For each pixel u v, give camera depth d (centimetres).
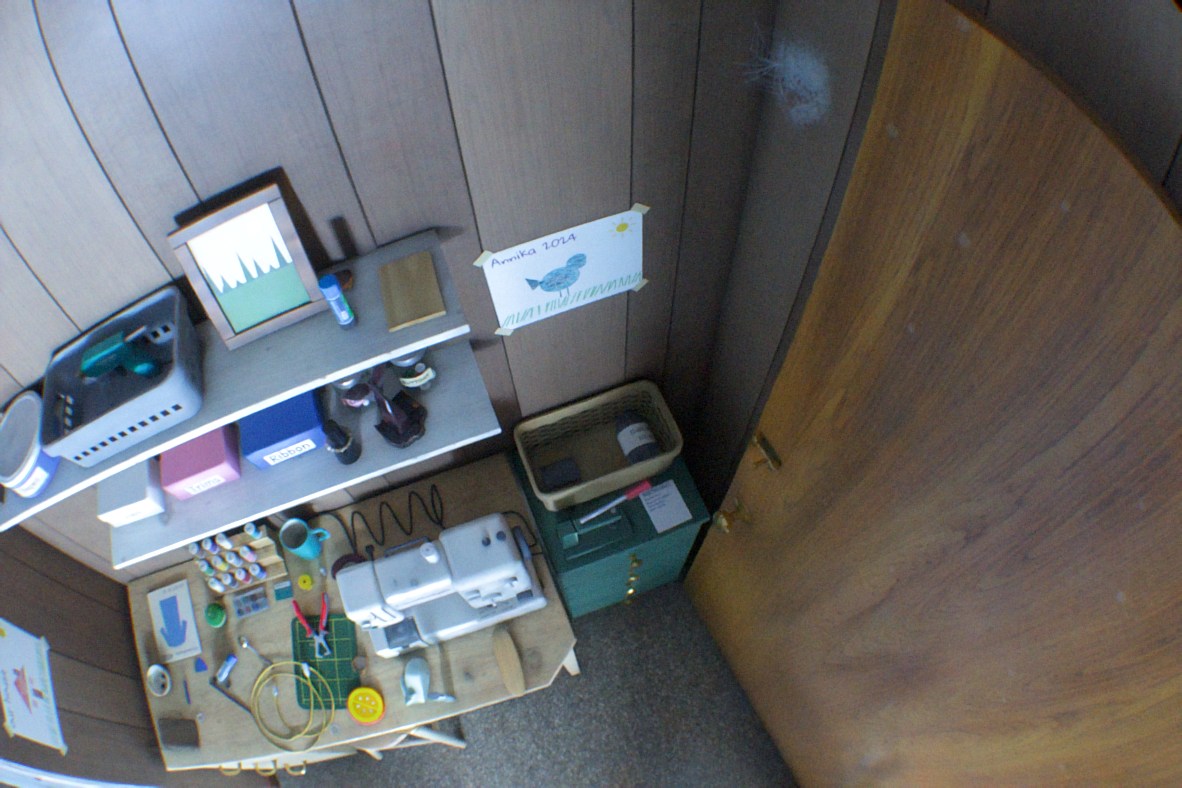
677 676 203.0
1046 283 40.6
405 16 60.8
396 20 60.8
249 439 104.5
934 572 73.6
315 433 106.0
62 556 119.7
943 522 68.5
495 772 189.4
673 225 112.4
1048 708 53.5
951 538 67.8
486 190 90.6
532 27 68.5
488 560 119.7
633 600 200.1
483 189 90.3
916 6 37.4
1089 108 28.5
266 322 84.0
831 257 69.8
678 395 172.3
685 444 204.1
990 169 41.0
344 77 65.0
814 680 131.5
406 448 110.1
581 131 86.9
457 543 121.4
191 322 87.1
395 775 188.5
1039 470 49.3
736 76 85.4
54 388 74.2
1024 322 45.1
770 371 129.9
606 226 106.6
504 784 187.3
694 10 72.4
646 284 125.1
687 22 74.1
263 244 75.9
